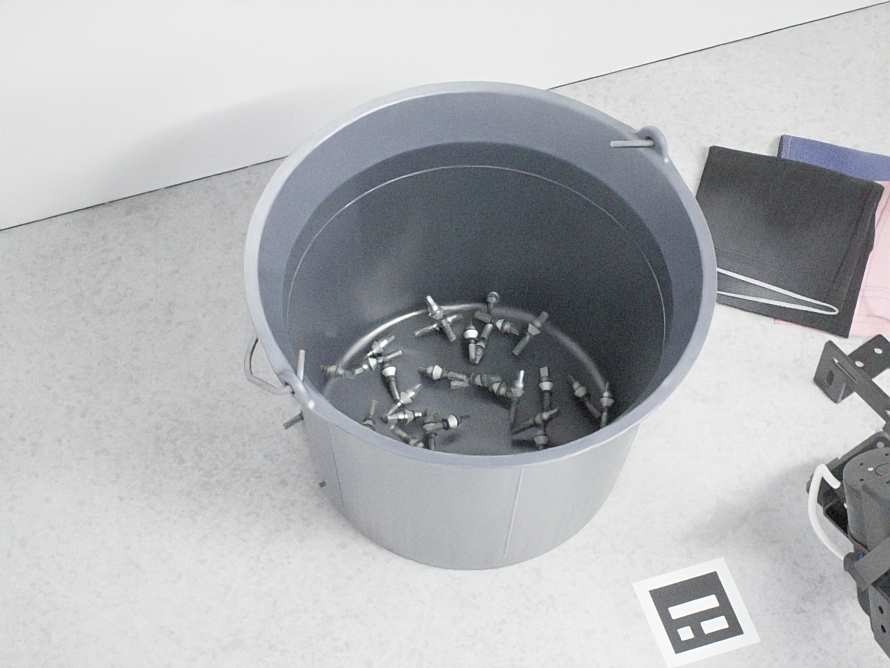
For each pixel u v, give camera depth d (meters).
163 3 1.576
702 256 1.458
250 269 1.442
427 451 1.371
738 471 1.631
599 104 1.816
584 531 1.600
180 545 1.585
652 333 1.544
